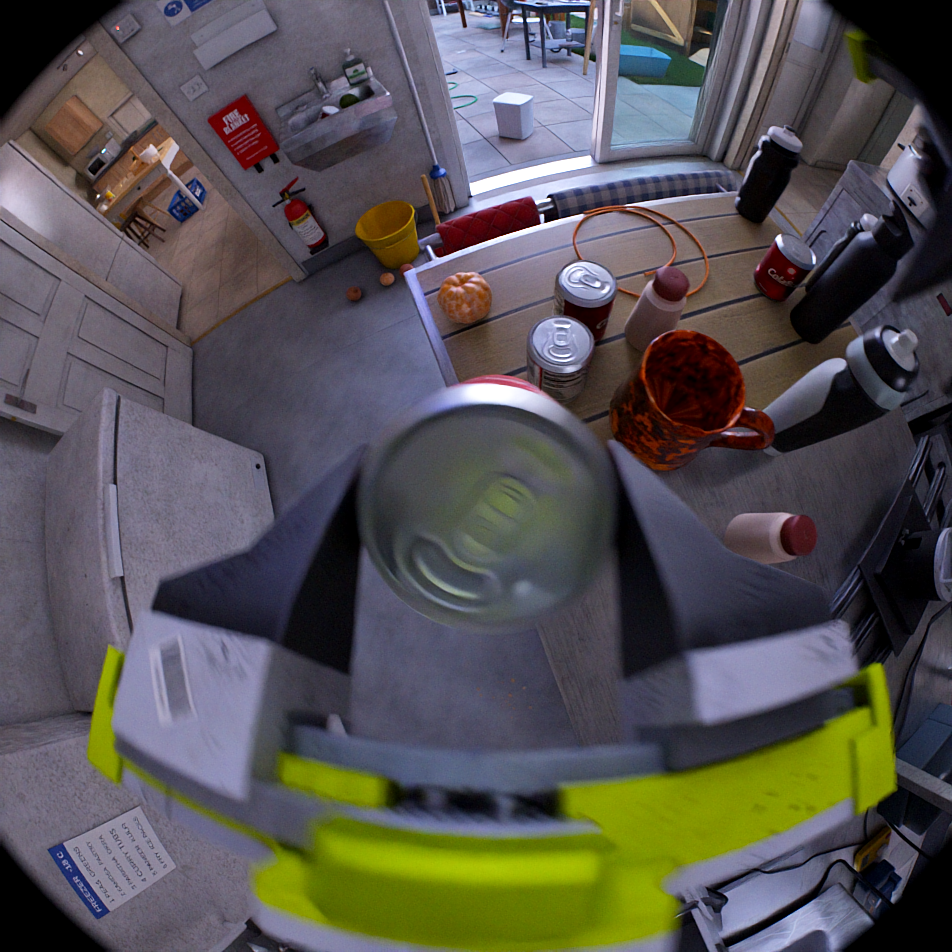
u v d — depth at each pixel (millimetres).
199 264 1992
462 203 1614
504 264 457
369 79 796
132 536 695
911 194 348
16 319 568
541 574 85
